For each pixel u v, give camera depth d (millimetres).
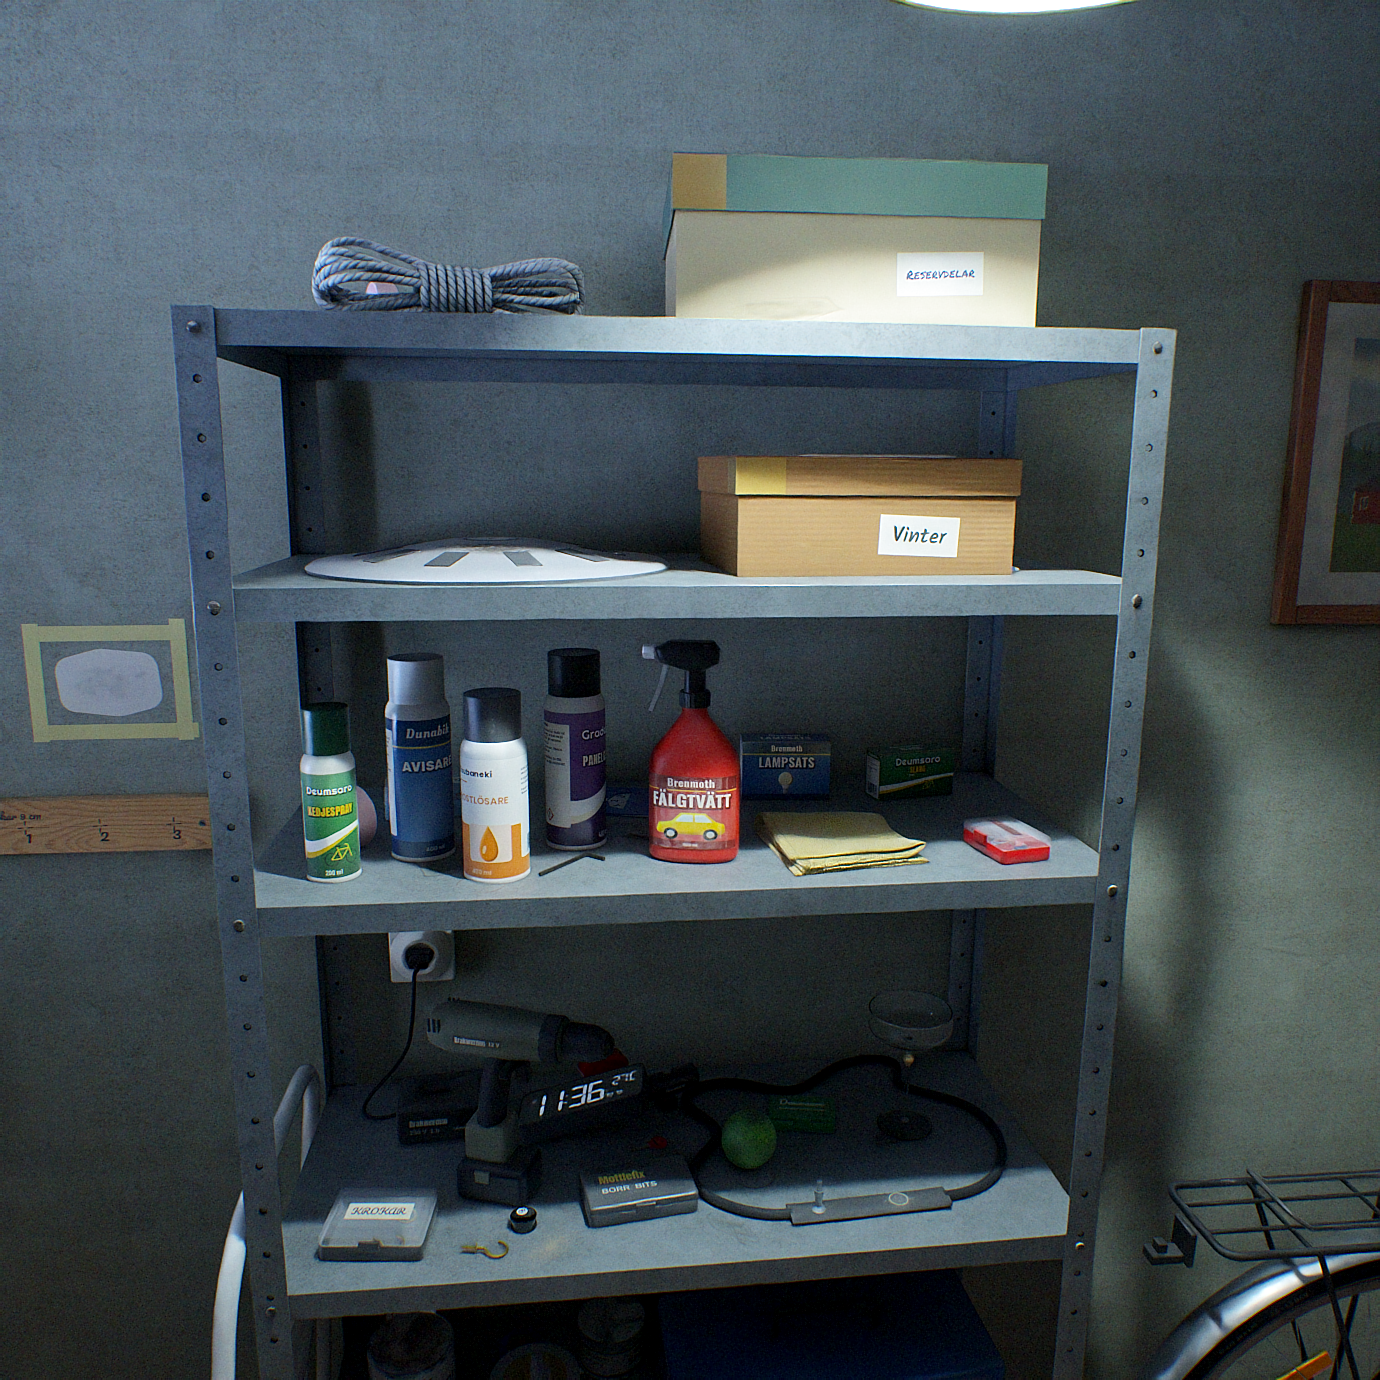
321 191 1299
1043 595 1070
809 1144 1379
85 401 1312
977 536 1145
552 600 1014
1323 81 1416
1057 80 1376
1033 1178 1313
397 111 1293
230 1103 1503
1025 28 1359
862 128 1359
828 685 1492
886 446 1439
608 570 1072
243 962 1042
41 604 1350
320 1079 1512
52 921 1426
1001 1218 1242
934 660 1503
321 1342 1501
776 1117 1403
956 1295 1430
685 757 1138
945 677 1509
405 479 1374
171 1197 1519
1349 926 1665
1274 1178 1375
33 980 1438
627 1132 1401
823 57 1338
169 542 1354
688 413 1400
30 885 1414
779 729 1495
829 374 1394
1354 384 1482
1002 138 1381
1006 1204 1266
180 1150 1508
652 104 1325
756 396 1406
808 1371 1307
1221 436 1491
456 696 1434
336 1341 1593
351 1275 1146
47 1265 1517
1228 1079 1691
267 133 1280
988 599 1064
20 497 1324
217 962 1463
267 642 1392
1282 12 1393
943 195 1053
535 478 1393
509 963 1513
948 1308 1407
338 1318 1586
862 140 1362
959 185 1052
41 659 1362
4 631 1351
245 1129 1075
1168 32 1381
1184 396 1474
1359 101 1426
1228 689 1564
